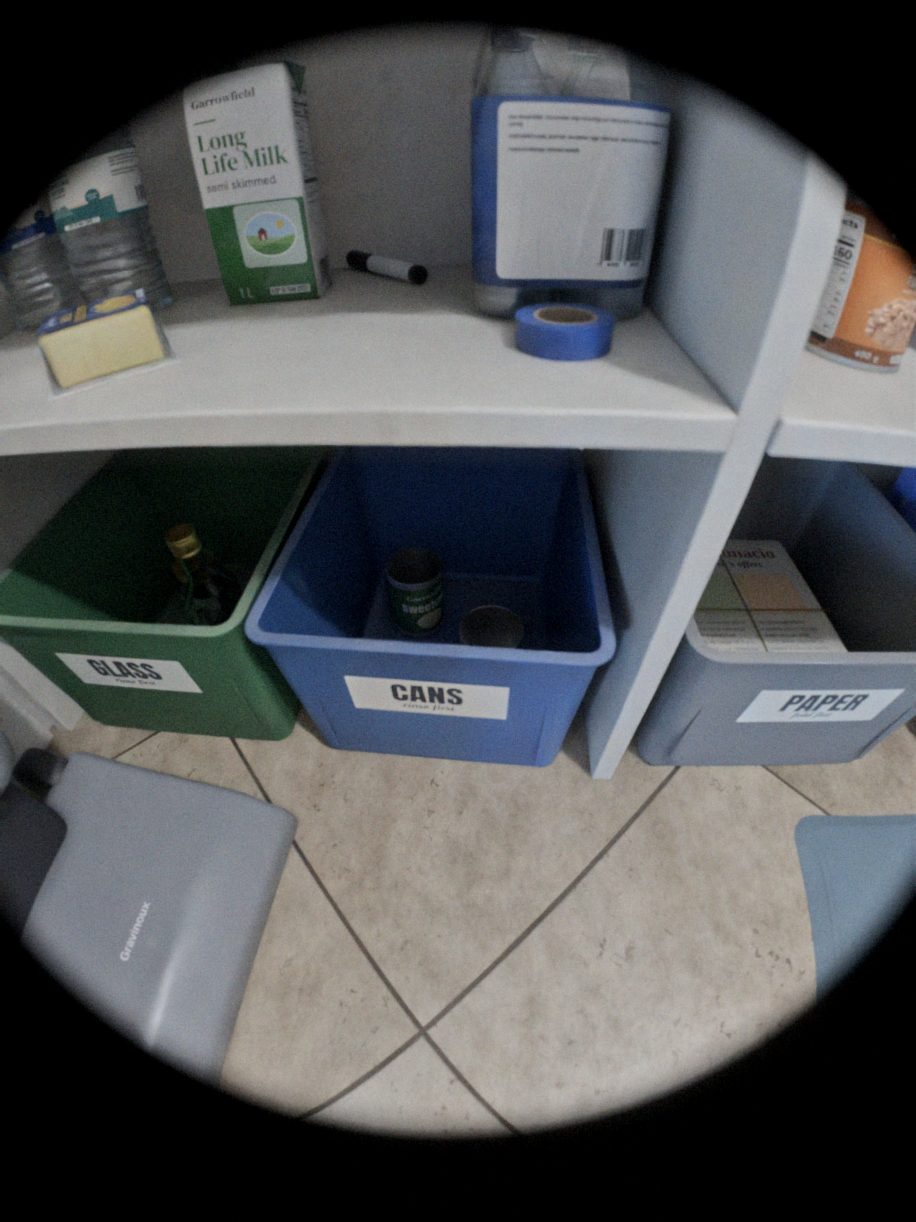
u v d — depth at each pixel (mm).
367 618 723
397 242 508
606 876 469
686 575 317
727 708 441
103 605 623
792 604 584
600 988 398
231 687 489
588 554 470
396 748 554
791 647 537
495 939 433
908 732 553
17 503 509
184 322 399
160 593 743
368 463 668
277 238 386
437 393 260
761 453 251
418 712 482
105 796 456
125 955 358
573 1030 375
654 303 366
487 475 660
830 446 239
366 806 531
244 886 429
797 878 449
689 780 537
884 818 479
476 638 621
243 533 771
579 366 283
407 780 552
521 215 297
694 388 259
